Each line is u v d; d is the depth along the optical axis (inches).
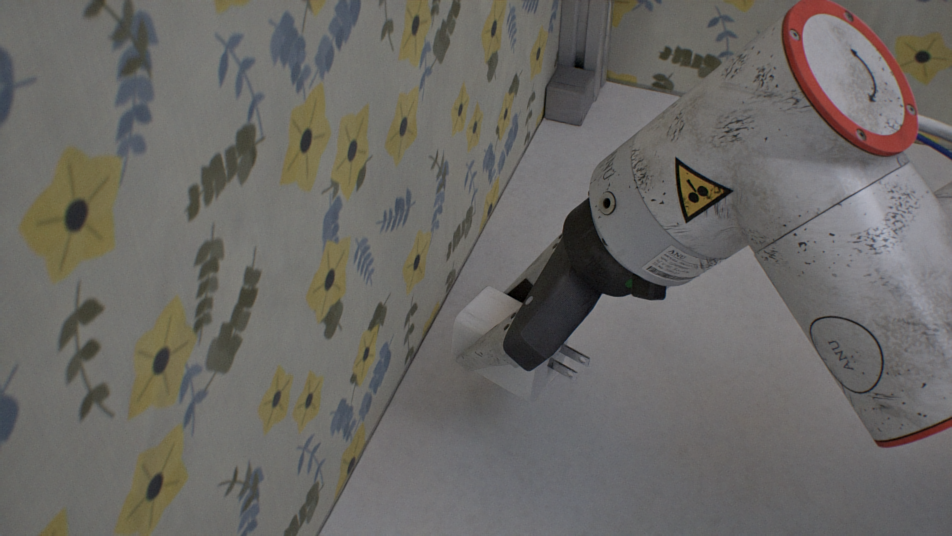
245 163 18.66
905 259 18.00
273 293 21.04
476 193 33.38
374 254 25.95
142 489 18.12
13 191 13.30
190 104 16.55
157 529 18.98
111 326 16.01
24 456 14.85
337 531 27.21
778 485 28.26
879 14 35.82
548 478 28.34
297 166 20.66
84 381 15.72
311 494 25.94
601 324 32.24
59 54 13.48
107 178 15.02
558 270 23.22
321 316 23.70
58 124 13.78
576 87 38.44
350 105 22.36
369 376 27.87
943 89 36.81
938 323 17.86
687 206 19.93
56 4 13.22
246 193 18.96
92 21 13.92
